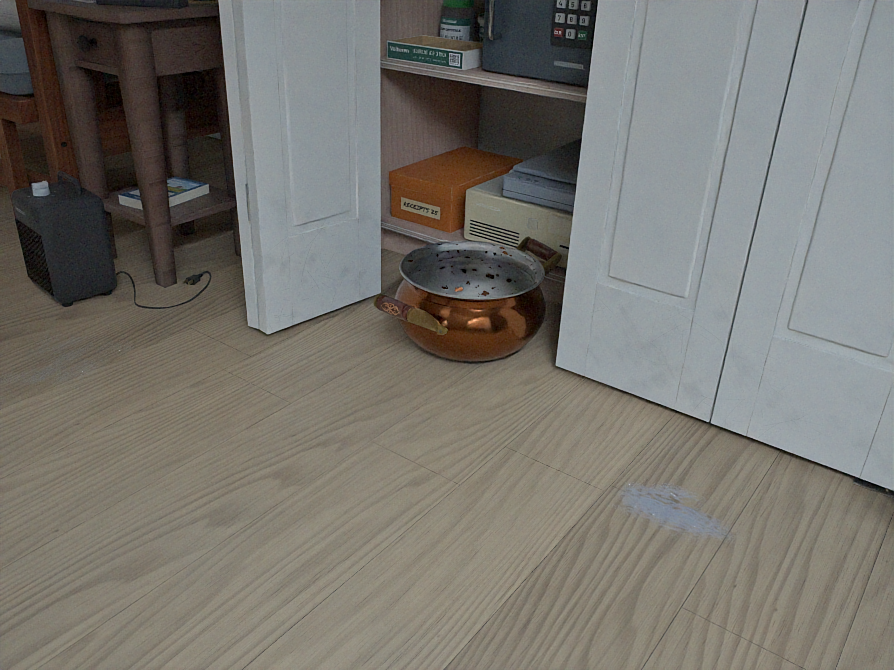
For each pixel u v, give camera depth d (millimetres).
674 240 1276
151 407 1365
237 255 1966
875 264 1110
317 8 1398
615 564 1072
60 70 1705
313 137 1490
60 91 1821
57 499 1149
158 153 1660
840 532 1144
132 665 905
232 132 1424
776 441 1295
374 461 1254
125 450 1257
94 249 1671
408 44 1744
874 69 1027
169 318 1658
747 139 1151
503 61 1638
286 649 931
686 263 1278
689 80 1171
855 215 1103
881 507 1197
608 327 1409
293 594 1006
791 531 1142
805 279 1175
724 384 1314
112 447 1262
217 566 1044
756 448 1320
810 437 1258
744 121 1145
